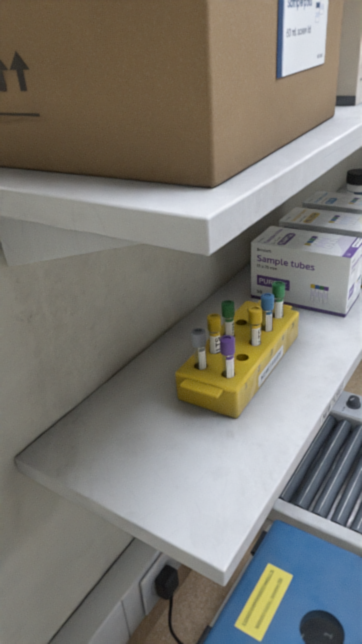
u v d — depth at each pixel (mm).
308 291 753
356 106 519
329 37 416
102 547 742
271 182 318
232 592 756
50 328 551
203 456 528
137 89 300
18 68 337
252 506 471
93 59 305
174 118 297
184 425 571
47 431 578
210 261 812
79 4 293
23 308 513
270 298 624
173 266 726
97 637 691
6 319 498
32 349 536
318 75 413
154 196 302
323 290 740
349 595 736
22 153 374
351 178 964
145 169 324
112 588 740
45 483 531
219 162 303
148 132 311
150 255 673
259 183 310
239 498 480
